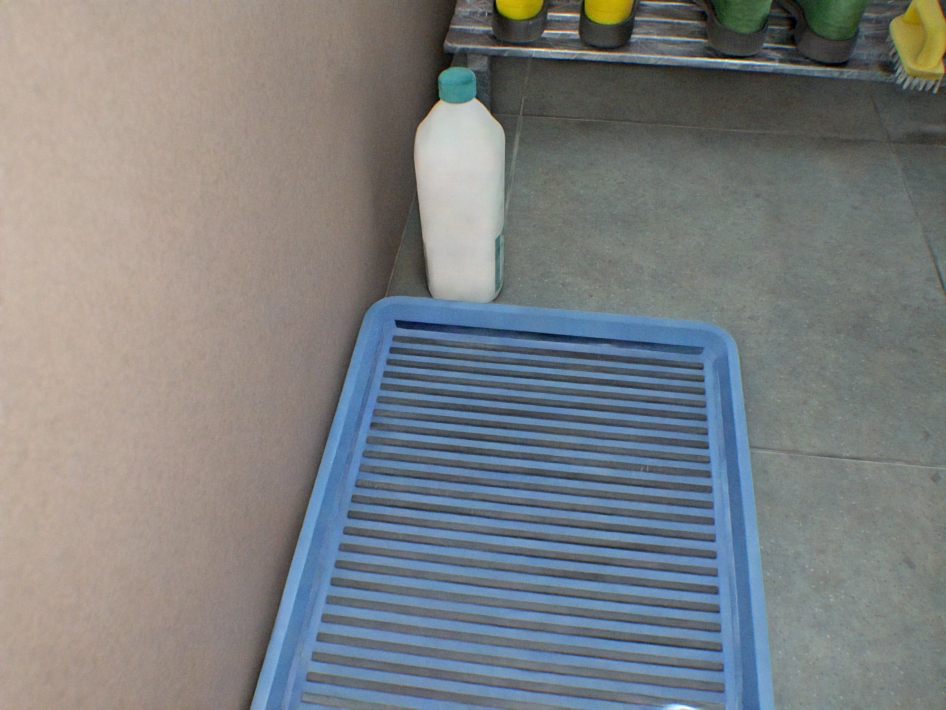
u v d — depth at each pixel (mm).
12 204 271
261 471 557
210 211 435
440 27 1131
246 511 533
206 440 458
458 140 731
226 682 519
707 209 1014
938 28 859
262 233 517
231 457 499
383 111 828
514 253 967
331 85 636
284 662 581
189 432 434
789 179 1052
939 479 744
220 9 420
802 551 701
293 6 530
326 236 665
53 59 284
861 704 612
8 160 266
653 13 1049
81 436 328
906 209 1008
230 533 507
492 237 820
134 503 378
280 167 539
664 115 1156
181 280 408
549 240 981
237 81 453
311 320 644
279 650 574
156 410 394
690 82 1215
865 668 630
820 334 870
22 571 294
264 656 596
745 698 567
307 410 656
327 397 714
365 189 783
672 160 1084
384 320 813
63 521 319
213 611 488
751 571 604
